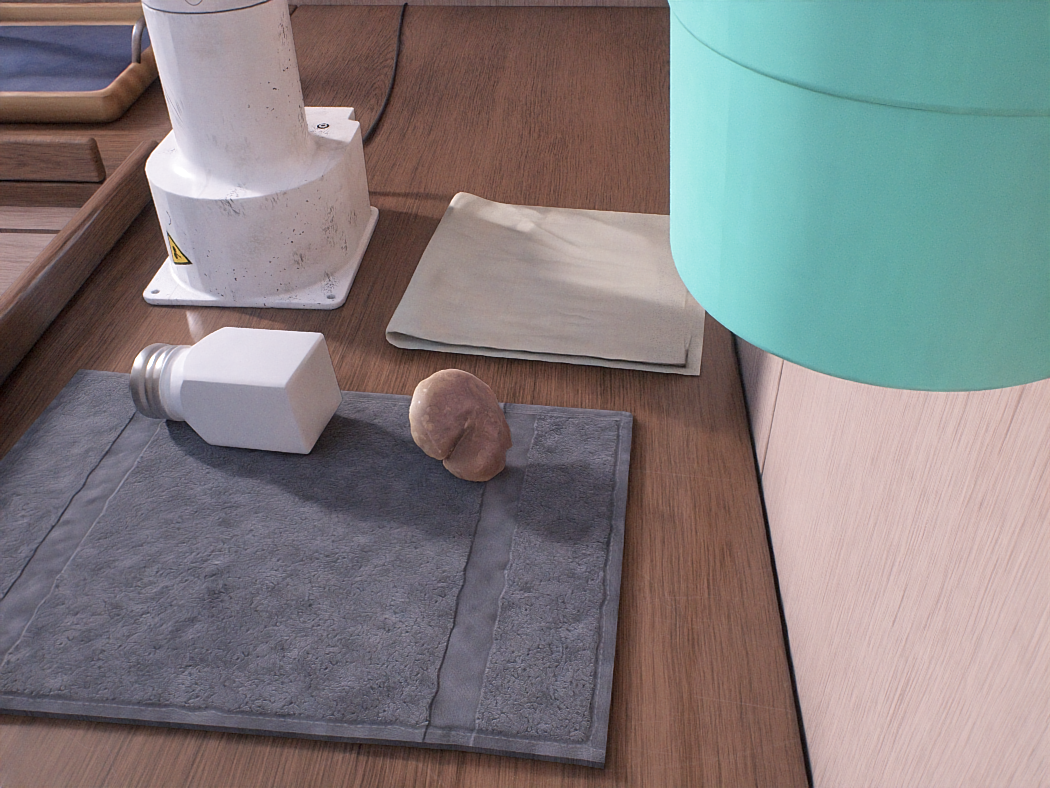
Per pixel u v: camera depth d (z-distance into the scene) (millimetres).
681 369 549
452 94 884
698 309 596
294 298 608
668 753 364
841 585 328
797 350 122
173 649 400
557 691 381
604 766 361
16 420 526
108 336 588
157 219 704
